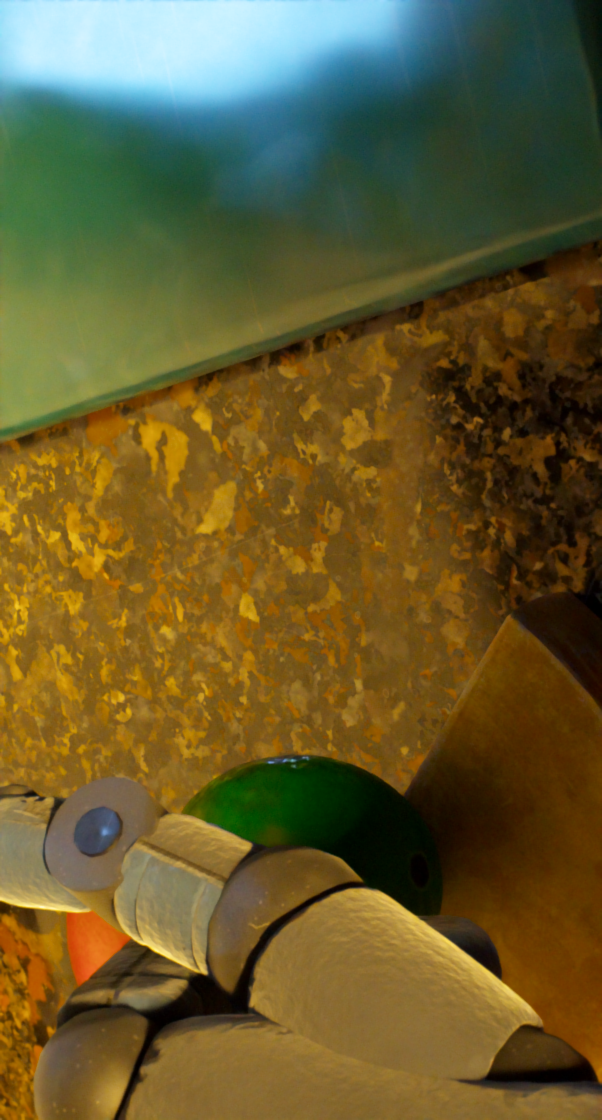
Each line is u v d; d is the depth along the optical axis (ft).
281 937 0.615
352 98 1.064
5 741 1.553
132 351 1.240
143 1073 0.591
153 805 0.691
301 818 1.006
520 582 1.134
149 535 1.372
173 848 0.673
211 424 1.301
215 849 0.669
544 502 1.110
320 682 1.274
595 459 1.078
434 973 0.586
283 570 1.279
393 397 1.178
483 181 1.010
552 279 1.075
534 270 1.083
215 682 1.351
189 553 1.344
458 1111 0.534
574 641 1.038
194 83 1.151
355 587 1.233
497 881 1.080
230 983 0.637
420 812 1.110
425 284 1.063
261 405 1.263
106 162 1.222
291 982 0.599
